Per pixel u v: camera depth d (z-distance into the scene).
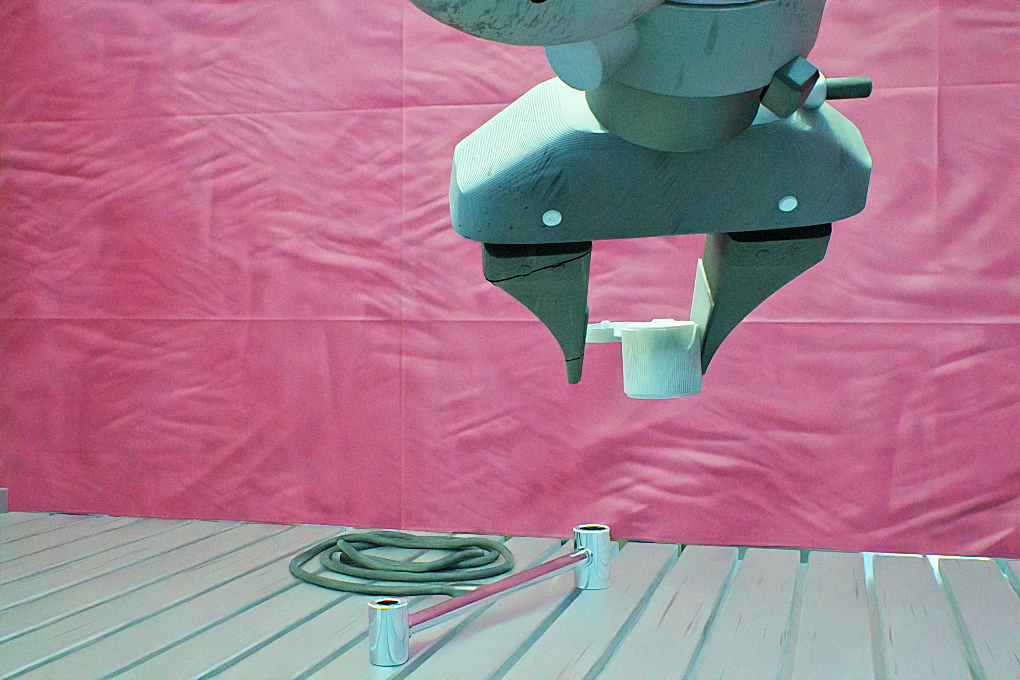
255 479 1.364
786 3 0.317
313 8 1.338
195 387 1.377
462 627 0.940
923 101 1.184
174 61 1.375
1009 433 1.171
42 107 1.419
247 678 0.787
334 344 1.340
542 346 1.278
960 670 0.809
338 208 1.336
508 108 0.390
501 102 1.287
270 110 1.350
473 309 1.299
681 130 0.356
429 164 1.303
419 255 1.308
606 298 1.264
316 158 1.342
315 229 1.344
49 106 1.417
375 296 1.324
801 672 0.803
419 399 1.310
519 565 1.137
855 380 1.205
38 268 1.423
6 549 1.206
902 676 0.795
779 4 0.315
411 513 1.314
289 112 1.346
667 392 0.447
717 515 1.238
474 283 1.298
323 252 1.342
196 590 1.032
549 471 1.277
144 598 1.003
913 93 1.186
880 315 1.197
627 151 0.371
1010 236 1.166
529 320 1.283
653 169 0.378
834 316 1.211
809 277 1.218
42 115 1.419
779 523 1.231
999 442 1.173
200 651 0.849
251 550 1.204
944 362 1.183
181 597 1.007
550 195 0.382
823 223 0.407
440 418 1.306
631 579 1.079
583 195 0.383
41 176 1.421
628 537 1.268
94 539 1.259
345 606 0.978
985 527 1.178
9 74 1.431
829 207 0.399
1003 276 1.168
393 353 1.319
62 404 1.423
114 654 0.841
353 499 1.335
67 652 0.856
